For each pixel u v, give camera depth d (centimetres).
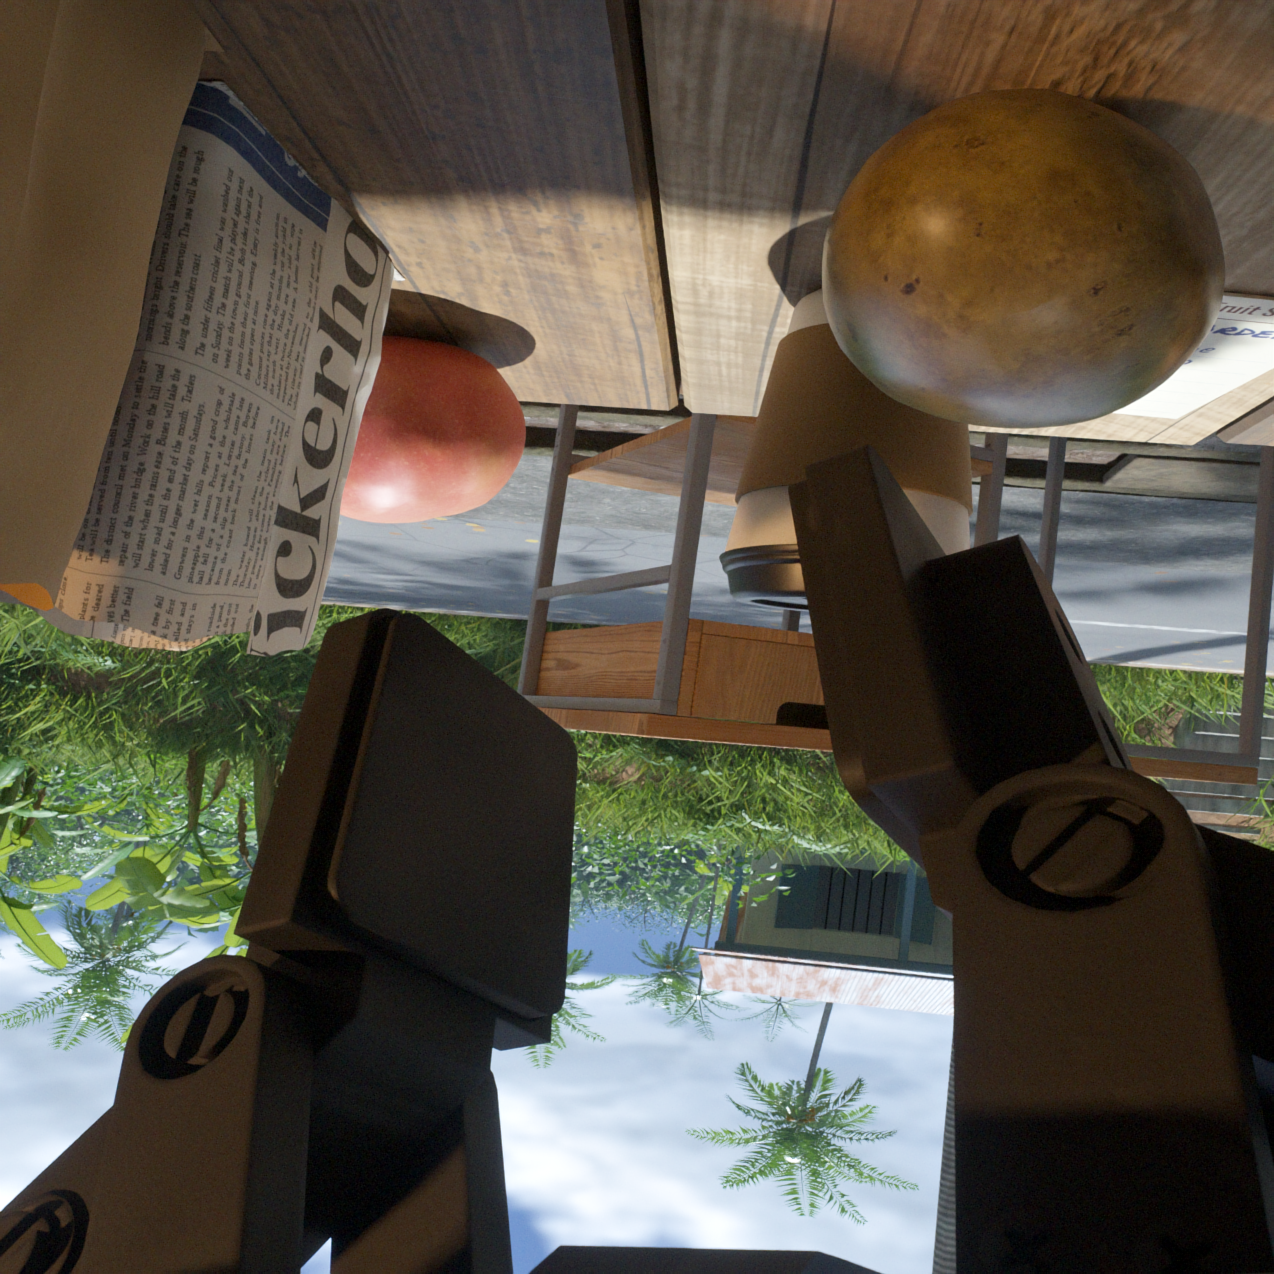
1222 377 37.3
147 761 1253.9
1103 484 312.5
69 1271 7.9
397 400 36.7
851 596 8.0
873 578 8.1
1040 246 19.3
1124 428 44.1
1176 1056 5.3
